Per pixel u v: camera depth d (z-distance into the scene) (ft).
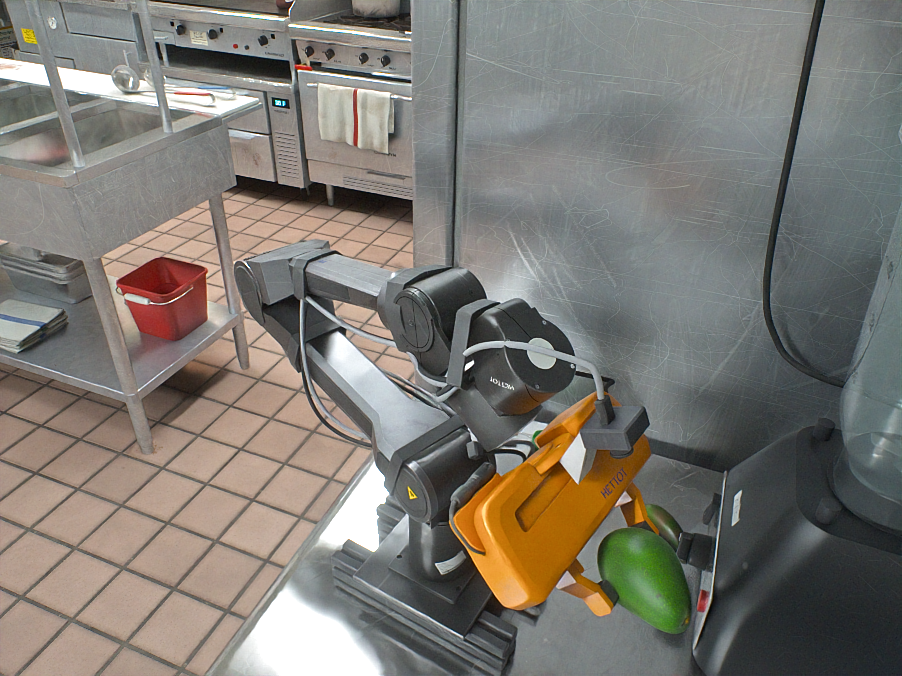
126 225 5.910
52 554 5.984
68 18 12.064
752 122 2.225
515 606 1.550
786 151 2.129
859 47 2.023
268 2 11.730
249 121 11.537
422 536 2.152
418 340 1.790
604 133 2.419
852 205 2.237
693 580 2.442
